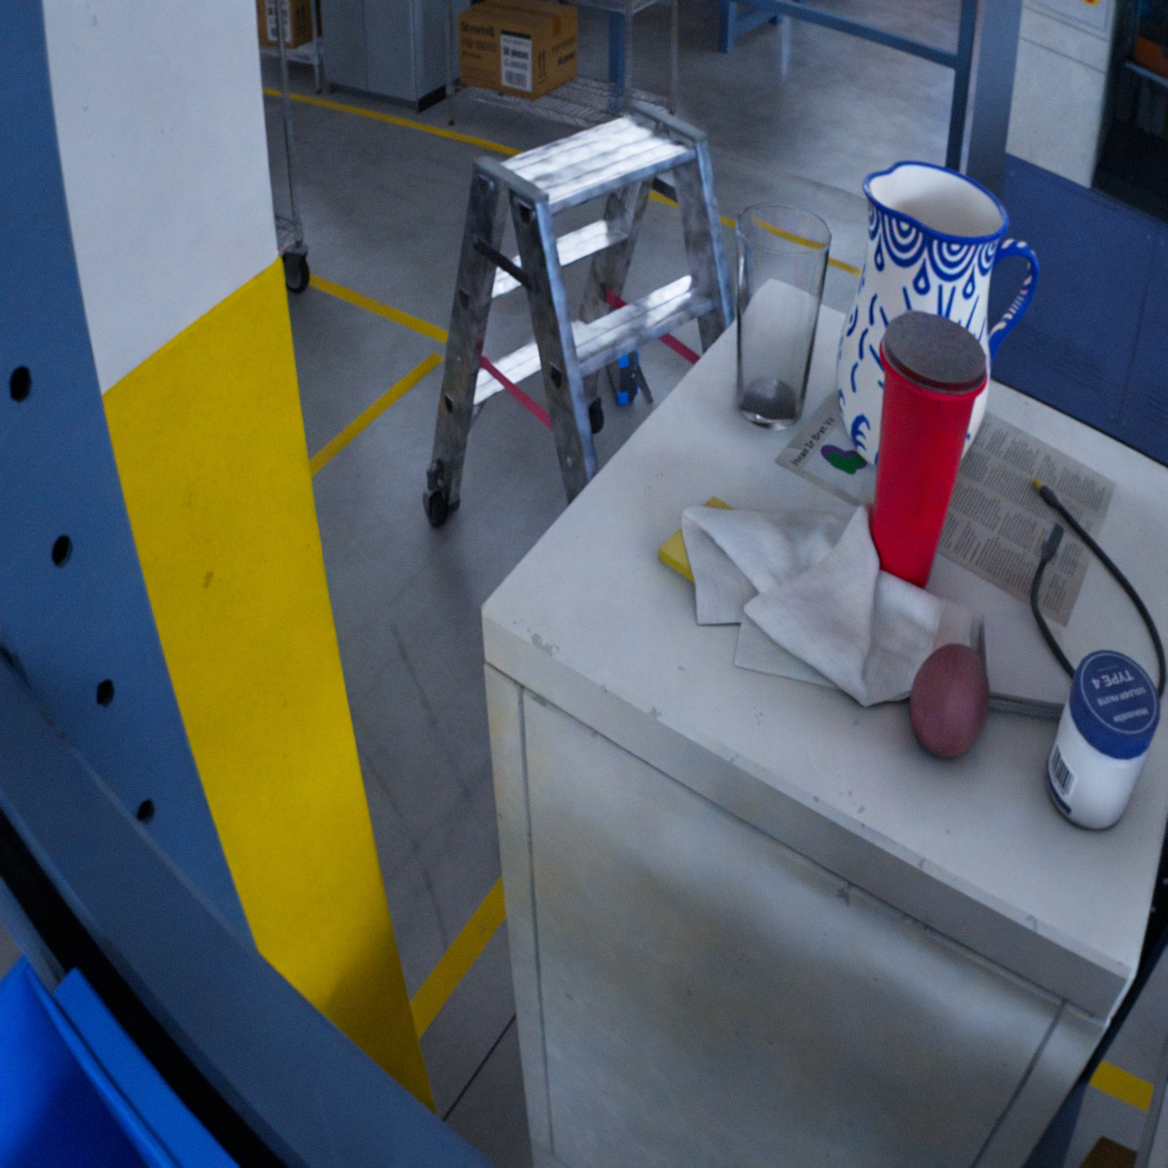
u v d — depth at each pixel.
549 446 2.622
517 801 0.893
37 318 0.259
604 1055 1.026
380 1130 0.197
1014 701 0.728
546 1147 1.254
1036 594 0.800
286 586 0.726
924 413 0.710
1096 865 0.639
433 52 4.144
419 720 2.026
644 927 0.868
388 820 1.864
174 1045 0.213
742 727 0.725
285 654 0.745
